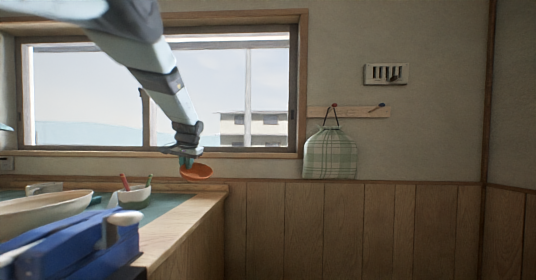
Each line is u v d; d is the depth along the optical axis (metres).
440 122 0.598
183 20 0.635
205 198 0.525
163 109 0.286
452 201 0.600
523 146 0.501
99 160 0.660
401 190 0.607
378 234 0.616
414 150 0.605
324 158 0.524
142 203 0.428
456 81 0.592
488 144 0.582
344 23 0.603
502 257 0.542
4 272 0.140
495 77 0.567
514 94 0.522
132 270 0.202
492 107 0.574
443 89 0.594
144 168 0.652
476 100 0.590
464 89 0.591
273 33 0.654
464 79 0.590
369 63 0.603
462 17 0.585
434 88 0.596
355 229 0.619
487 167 0.584
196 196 0.547
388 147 0.609
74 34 0.718
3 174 0.677
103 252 0.190
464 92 0.591
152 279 0.250
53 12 0.074
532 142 0.484
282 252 0.634
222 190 0.620
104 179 0.655
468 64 0.588
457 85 0.592
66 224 0.181
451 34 0.588
